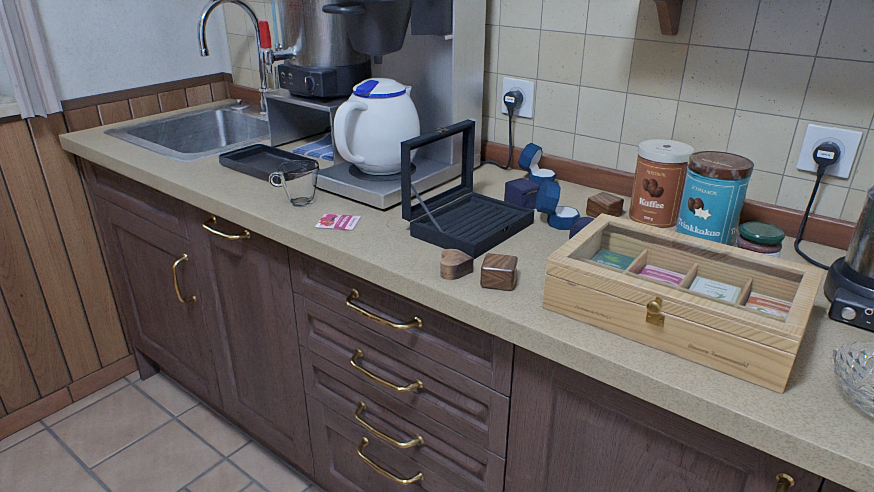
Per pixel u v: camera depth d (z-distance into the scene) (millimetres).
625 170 1345
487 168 1503
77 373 2046
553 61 1359
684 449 856
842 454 674
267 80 1900
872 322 873
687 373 798
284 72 1498
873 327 874
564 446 995
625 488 942
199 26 1683
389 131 1256
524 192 1244
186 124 1932
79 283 1966
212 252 1518
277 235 1221
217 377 1753
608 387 891
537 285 999
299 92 1495
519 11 1367
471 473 1182
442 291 981
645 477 909
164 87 2002
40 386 1960
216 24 2088
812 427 711
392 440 1224
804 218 1129
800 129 1108
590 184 1386
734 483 826
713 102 1183
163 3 1931
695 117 1214
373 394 1282
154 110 2000
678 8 1139
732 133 1182
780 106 1114
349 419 1379
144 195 1628
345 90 1490
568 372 929
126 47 1880
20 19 1571
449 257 1019
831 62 1043
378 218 1235
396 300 1136
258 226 1253
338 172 1358
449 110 1350
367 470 1412
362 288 1184
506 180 1430
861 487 673
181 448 1884
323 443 1496
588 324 899
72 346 2006
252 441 1911
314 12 1397
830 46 1036
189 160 1542
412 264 1062
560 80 1365
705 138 1216
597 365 839
